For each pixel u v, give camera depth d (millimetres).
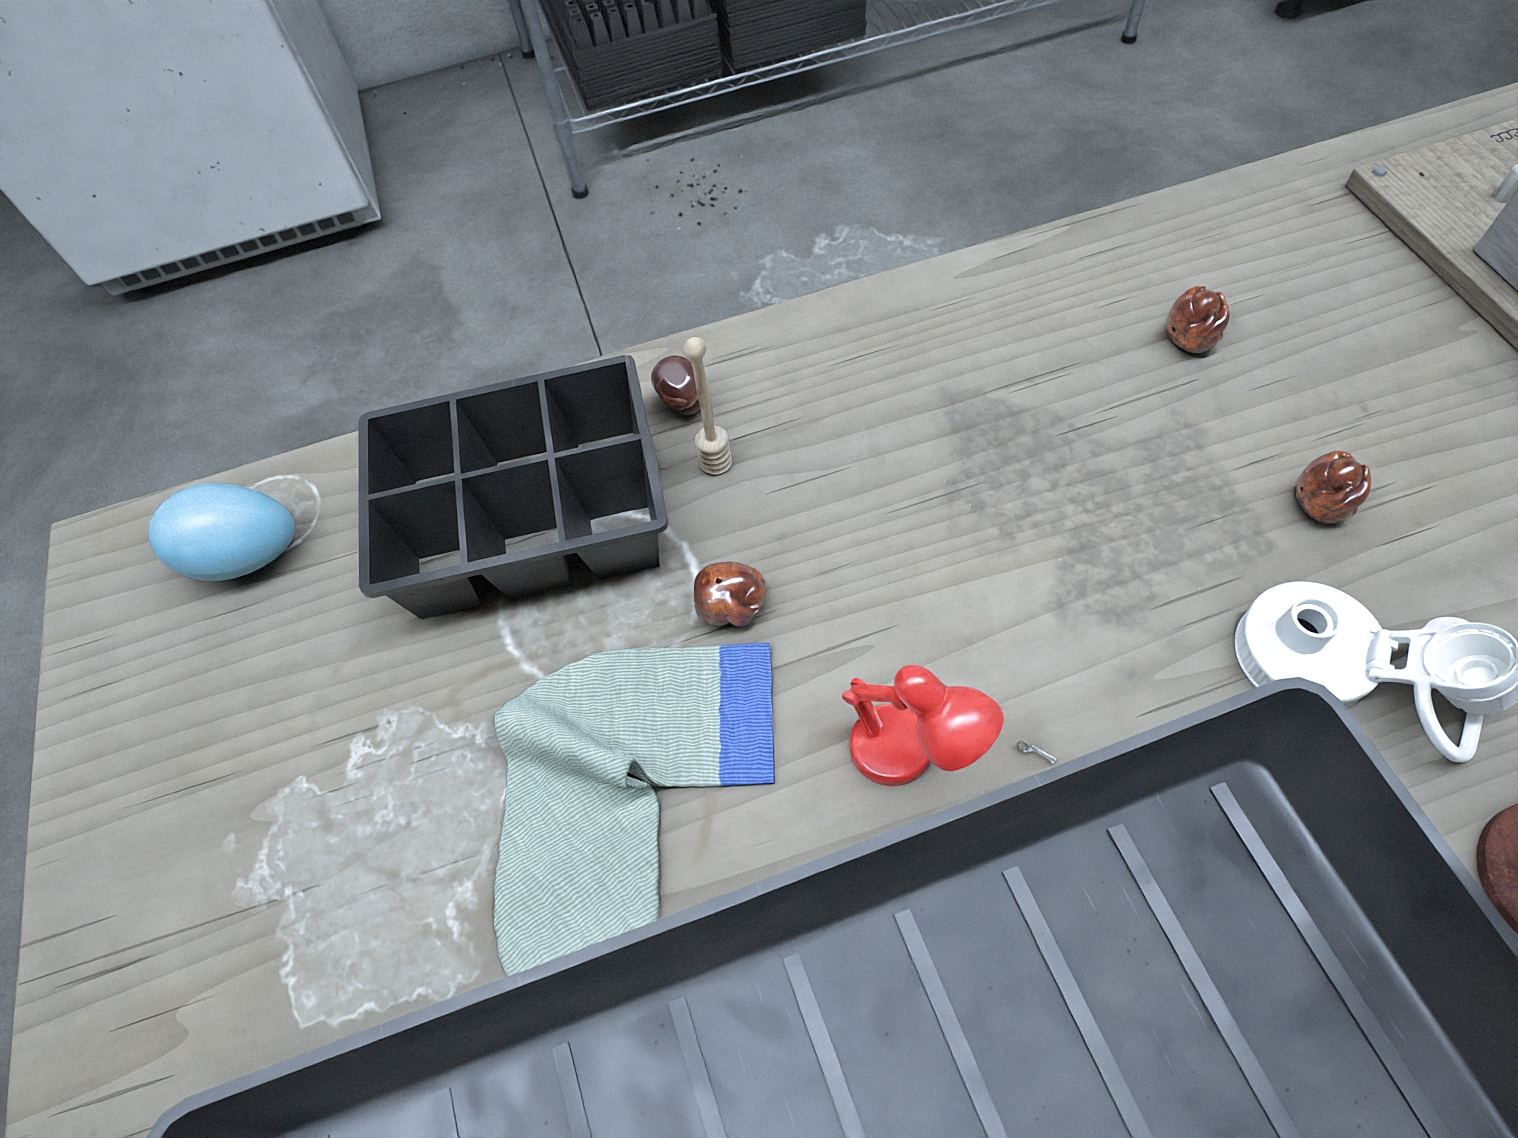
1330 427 575
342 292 1896
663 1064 429
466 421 580
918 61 2116
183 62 1553
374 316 1853
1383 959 424
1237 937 435
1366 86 1942
